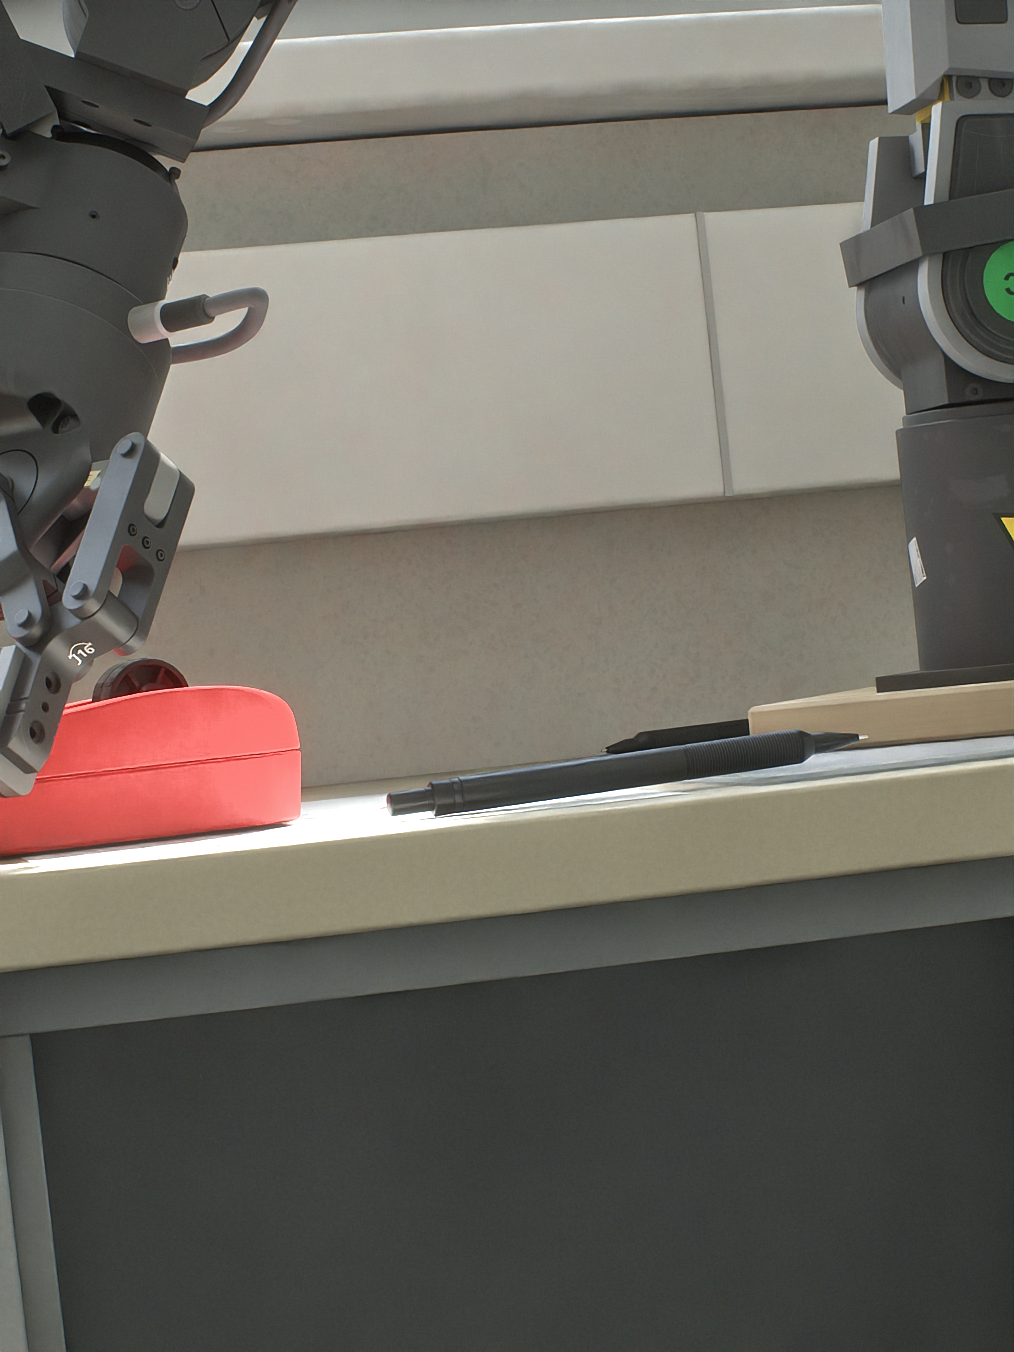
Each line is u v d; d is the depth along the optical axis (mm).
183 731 999
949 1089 1419
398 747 1388
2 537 994
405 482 1339
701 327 1363
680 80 1353
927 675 1110
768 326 1369
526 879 927
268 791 1007
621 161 1409
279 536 1330
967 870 983
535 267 1350
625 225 1358
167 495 995
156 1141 1354
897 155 1166
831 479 1373
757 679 1417
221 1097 1359
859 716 1086
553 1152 1386
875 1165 1412
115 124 1089
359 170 1388
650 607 1409
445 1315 1376
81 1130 1348
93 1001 933
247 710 1008
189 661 1371
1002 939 1424
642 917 964
